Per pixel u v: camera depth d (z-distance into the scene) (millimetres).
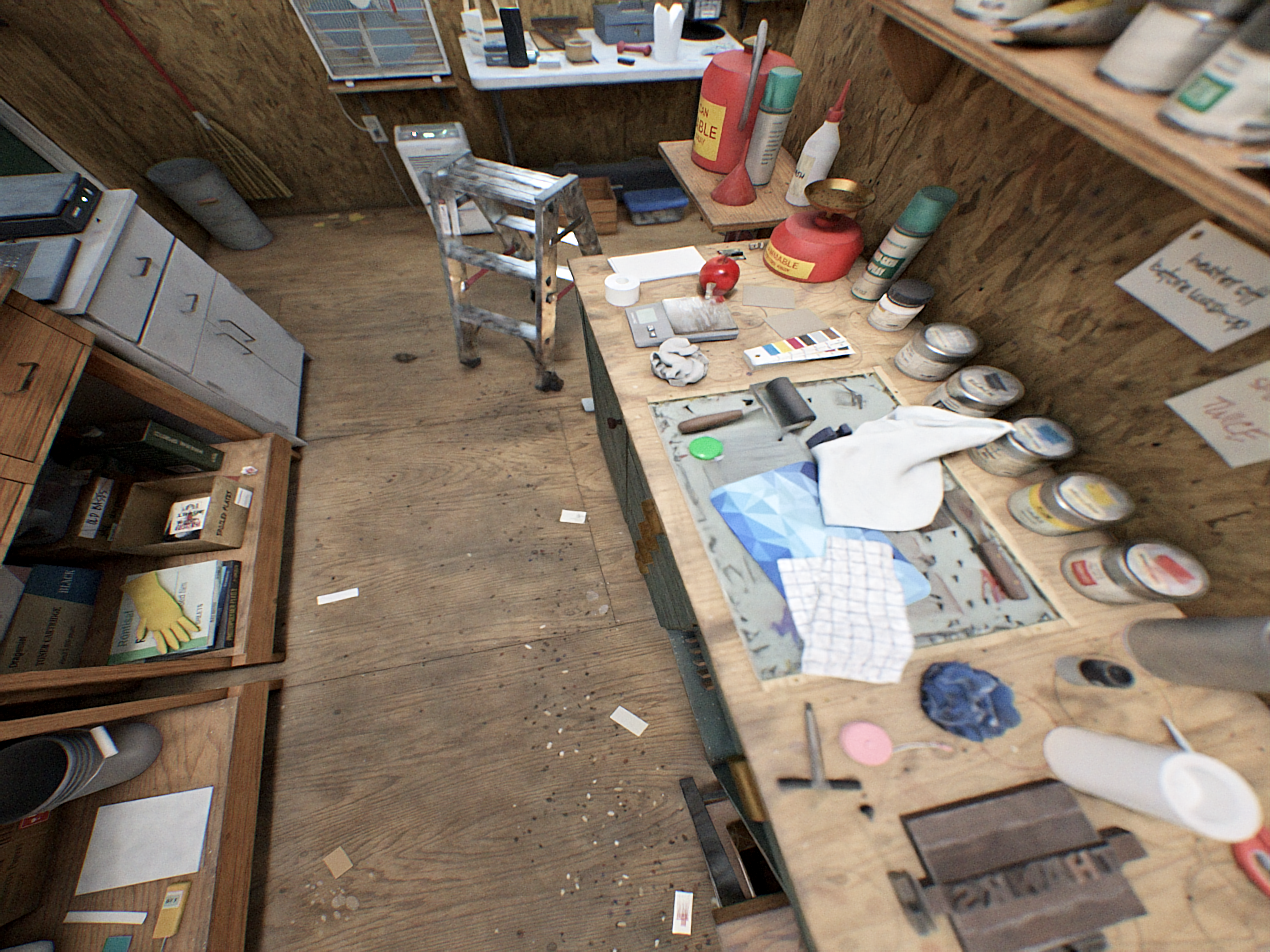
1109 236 488
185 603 1088
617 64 1655
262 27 1673
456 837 1079
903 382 681
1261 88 294
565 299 2066
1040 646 490
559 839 1081
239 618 1139
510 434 1678
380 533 1468
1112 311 504
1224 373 433
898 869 393
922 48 575
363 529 1474
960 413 613
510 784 1134
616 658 1289
